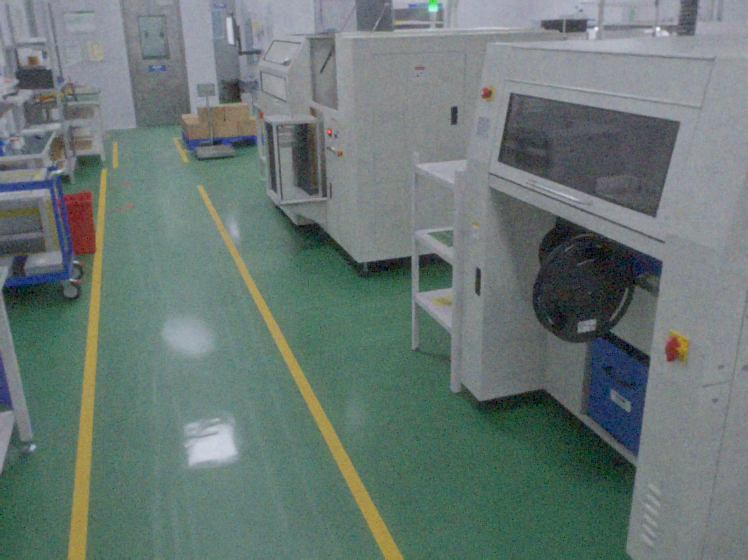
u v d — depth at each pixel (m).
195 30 11.313
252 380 3.329
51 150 7.471
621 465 2.642
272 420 2.992
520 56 2.406
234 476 2.630
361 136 4.259
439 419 2.971
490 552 2.229
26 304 4.301
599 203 1.996
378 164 4.352
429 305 3.358
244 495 2.523
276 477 2.618
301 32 11.848
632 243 1.882
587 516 2.378
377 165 4.352
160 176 7.804
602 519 2.362
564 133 2.743
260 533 2.334
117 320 4.038
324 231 5.533
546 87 2.255
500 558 2.203
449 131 4.433
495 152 2.544
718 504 1.872
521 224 2.711
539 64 2.297
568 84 2.146
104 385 3.314
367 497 2.497
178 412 3.070
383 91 4.213
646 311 2.317
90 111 9.405
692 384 1.732
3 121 5.599
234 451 2.783
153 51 14.364
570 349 2.777
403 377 3.325
